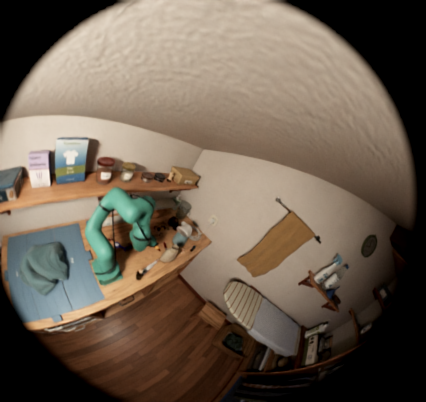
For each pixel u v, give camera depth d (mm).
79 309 210
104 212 386
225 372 439
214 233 1103
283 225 667
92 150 416
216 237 1096
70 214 473
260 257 782
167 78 145
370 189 179
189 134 596
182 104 259
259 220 865
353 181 261
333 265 456
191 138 689
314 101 94
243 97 176
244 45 54
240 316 592
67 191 303
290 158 484
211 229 1116
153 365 375
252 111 221
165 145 752
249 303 712
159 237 861
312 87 70
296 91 98
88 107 209
